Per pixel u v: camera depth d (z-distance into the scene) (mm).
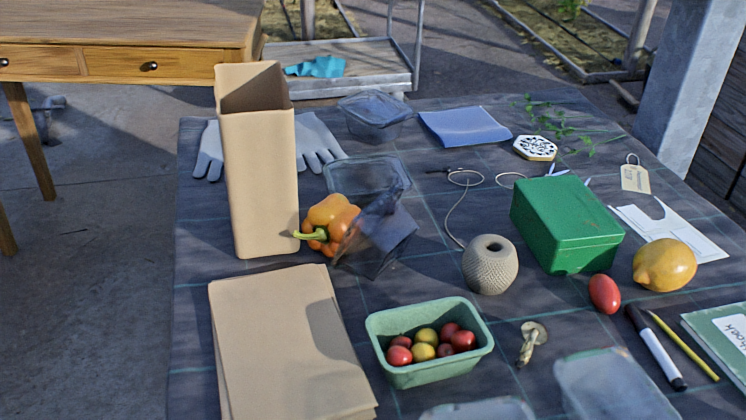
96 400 1600
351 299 835
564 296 852
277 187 836
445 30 3990
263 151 798
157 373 1677
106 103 3000
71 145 2662
